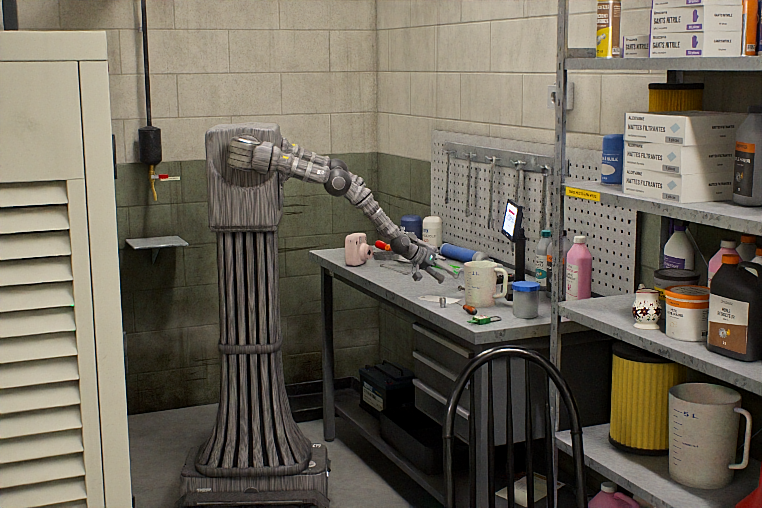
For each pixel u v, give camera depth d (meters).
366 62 5.083
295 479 3.694
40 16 4.458
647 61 2.517
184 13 4.697
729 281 2.408
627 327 2.716
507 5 3.909
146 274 4.824
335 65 5.022
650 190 2.603
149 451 4.442
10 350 1.784
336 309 5.237
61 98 1.739
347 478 4.136
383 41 5.006
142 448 4.478
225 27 4.781
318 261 4.323
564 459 3.789
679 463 2.693
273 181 3.484
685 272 2.806
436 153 4.518
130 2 4.596
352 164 5.142
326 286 4.411
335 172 3.408
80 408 1.850
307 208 5.086
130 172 4.718
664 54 2.563
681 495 2.626
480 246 4.212
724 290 2.420
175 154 4.786
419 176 4.749
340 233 5.177
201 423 4.783
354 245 4.050
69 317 1.816
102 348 1.836
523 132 3.874
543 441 3.916
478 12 4.119
